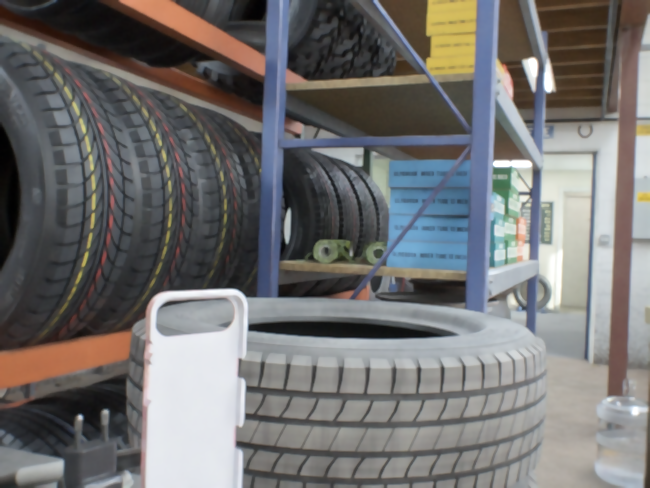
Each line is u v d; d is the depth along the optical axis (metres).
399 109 1.706
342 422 0.719
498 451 0.780
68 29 1.523
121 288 1.315
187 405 0.448
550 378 5.526
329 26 2.201
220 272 1.605
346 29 2.350
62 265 1.109
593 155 6.503
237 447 0.737
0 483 0.499
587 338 6.511
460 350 0.775
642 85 6.140
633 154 3.783
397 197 1.476
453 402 0.742
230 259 1.619
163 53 1.725
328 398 0.720
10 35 4.243
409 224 1.394
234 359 0.478
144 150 1.299
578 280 12.076
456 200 1.420
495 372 0.777
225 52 1.761
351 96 1.571
